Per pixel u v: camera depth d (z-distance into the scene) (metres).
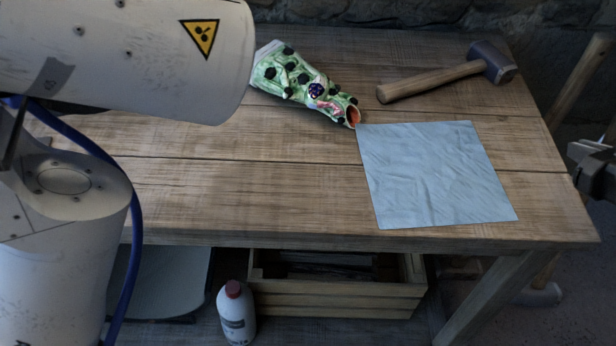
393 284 0.973
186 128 0.710
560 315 1.368
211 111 0.204
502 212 0.628
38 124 0.703
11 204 0.180
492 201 0.639
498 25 0.954
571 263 1.487
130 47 0.170
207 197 0.625
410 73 0.824
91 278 0.224
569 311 1.378
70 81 0.169
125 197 0.227
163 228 0.593
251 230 0.595
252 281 0.965
